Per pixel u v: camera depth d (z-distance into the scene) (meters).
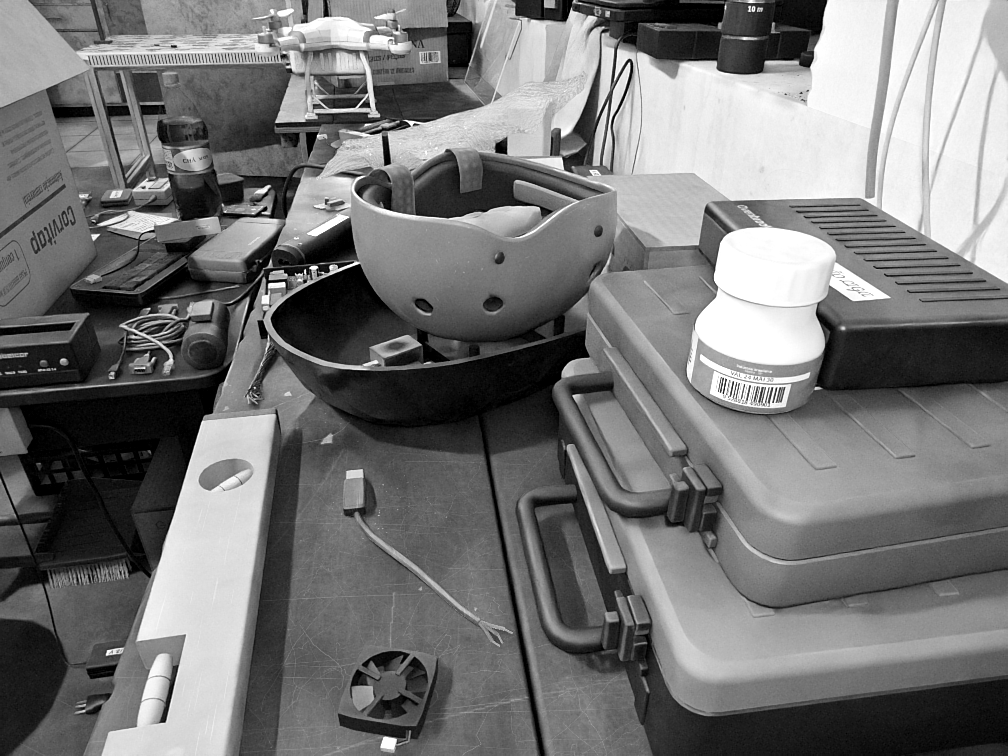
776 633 0.287
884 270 0.365
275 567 0.421
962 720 0.312
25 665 1.295
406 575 0.416
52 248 1.327
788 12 1.160
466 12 2.129
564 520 0.458
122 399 1.194
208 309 1.135
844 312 0.323
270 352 0.625
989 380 0.340
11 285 1.180
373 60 1.759
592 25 1.206
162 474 1.497
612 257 0.714
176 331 1.189
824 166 0.648
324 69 1.434
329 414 0.557
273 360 0.627
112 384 1.089
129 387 1.094
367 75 1.420
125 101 5.199
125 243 1.587
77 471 1.757
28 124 1.273
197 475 0.457
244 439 0.491
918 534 0.286
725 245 0.307
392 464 0.505
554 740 0.332
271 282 0.718
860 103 0.594
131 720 0.337
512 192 0.636
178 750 0.303
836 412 0.325
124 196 1.818
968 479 0.285
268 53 1.309
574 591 0.408
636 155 1.086
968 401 0.334
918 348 0.324
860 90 0.593
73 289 1.315
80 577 1.474
